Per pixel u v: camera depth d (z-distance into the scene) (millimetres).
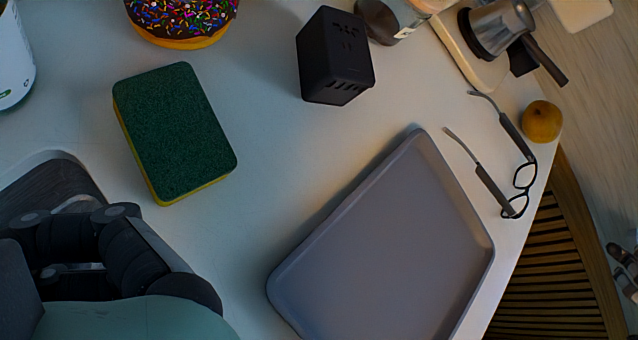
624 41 498
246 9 329
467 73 482
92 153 229
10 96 184
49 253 94
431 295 350
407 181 372
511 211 416
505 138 516
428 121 421
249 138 296
